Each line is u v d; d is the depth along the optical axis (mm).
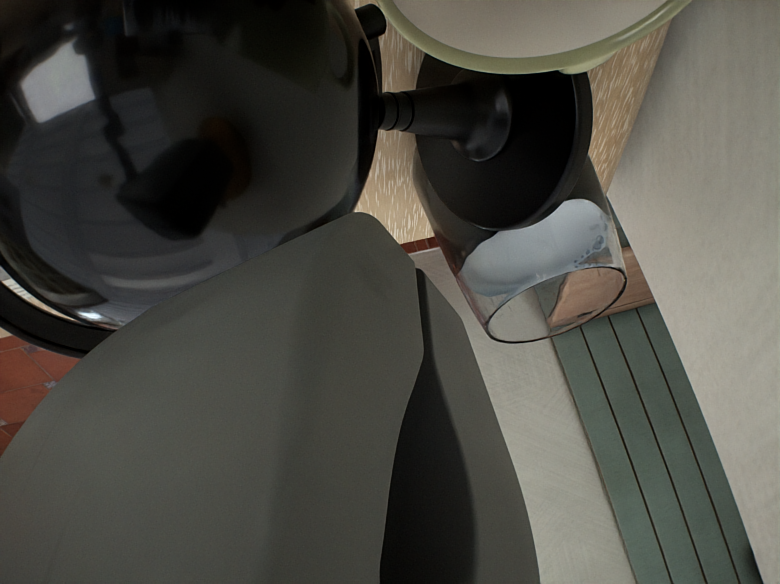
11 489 111
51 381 2678
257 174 180
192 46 165
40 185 167
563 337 2216
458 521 106
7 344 2358
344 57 196
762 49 314
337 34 195
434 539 107
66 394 124
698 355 456
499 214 315
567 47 192
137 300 191
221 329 105
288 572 69
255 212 185
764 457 392
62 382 132
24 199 170
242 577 67
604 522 1979
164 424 94
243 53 171
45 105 161
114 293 188
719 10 339
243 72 171
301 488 75
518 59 189
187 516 78
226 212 180
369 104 211
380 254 121
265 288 108
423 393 118
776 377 368
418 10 180
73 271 182
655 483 1998
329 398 85
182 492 82
